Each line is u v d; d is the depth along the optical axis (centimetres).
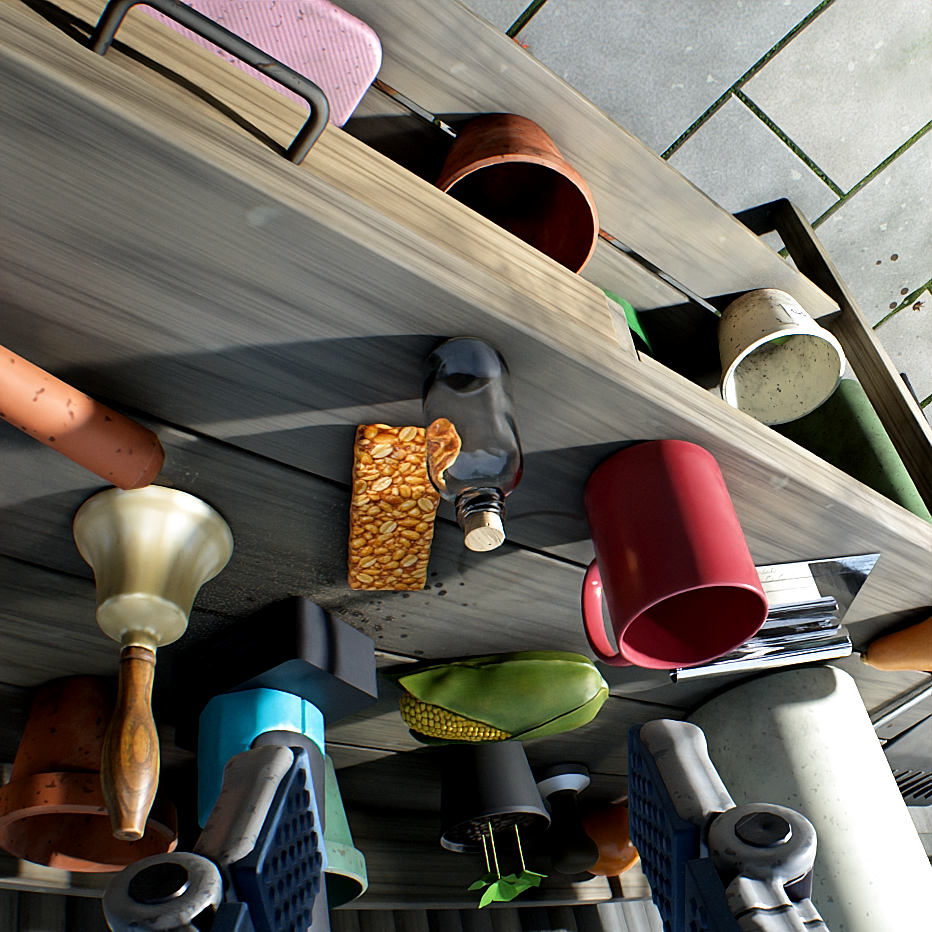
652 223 95.2
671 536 40.4
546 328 37.3
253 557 39.8
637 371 42.4
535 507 45.2
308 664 41.6
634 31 102.9
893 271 155.4
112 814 26.8
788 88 118.1
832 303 115.8
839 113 124.5
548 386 38.9
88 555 32.9
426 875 67.9
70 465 30.7
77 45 21.0
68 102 20.4
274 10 58.7
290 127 34.1
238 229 26.8
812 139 126.7
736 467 48.8
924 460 102.1
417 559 42.6
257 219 26.8
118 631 31.7
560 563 50.1
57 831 40.0
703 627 46.2
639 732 14.2
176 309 27.9
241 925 8.4
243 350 30.7
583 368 38.8
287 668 41.2
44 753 36.5
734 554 41.4
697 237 99.1
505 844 65.1
